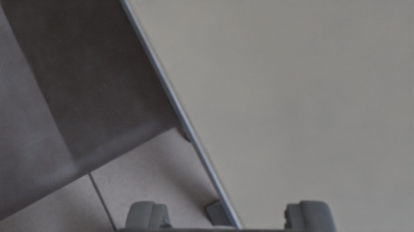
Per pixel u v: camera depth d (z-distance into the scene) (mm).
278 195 366
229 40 379
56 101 688
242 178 371
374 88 360
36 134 689
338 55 365
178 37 386
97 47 683
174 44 386
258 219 367
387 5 362
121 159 1129
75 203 1140
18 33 704
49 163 683
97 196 1133
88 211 1134
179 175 1105
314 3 371
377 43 362
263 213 367
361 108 360
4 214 699
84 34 687
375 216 354
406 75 357
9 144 695
